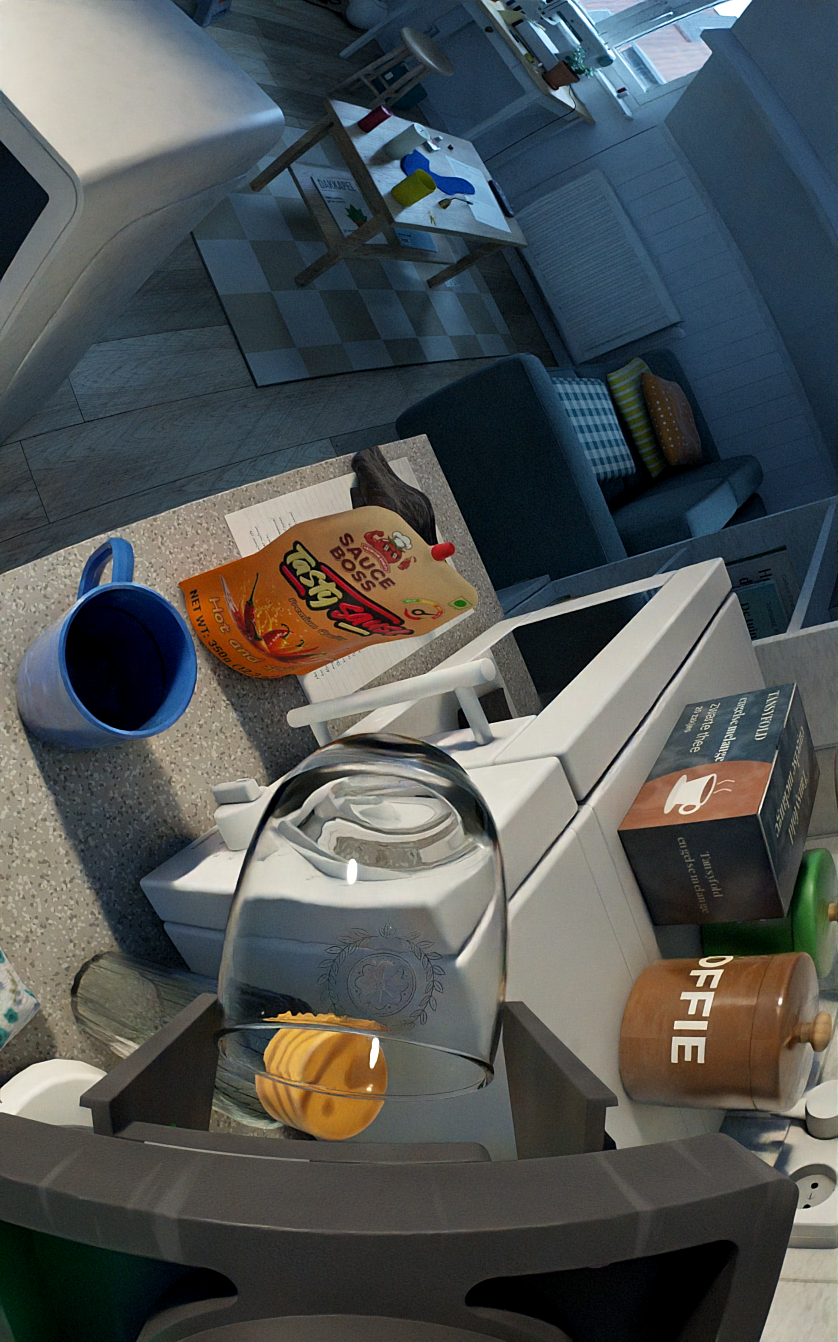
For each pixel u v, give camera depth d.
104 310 0.937
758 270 2.403
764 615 1.140
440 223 1.827
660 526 1.766
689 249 2.567
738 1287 0.055
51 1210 0.053
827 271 1.993
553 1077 0.111
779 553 1.235
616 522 1.900
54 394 1.218
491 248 2.262
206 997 0.152
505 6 2.204
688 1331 0.060
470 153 2.121
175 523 0.500
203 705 0.492
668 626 0.461
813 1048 0.286
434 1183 0.068
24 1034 0.343
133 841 0.432
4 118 0.439
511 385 1.680
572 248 2.741
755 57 1.544
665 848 0.346
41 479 1.295
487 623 0.753
